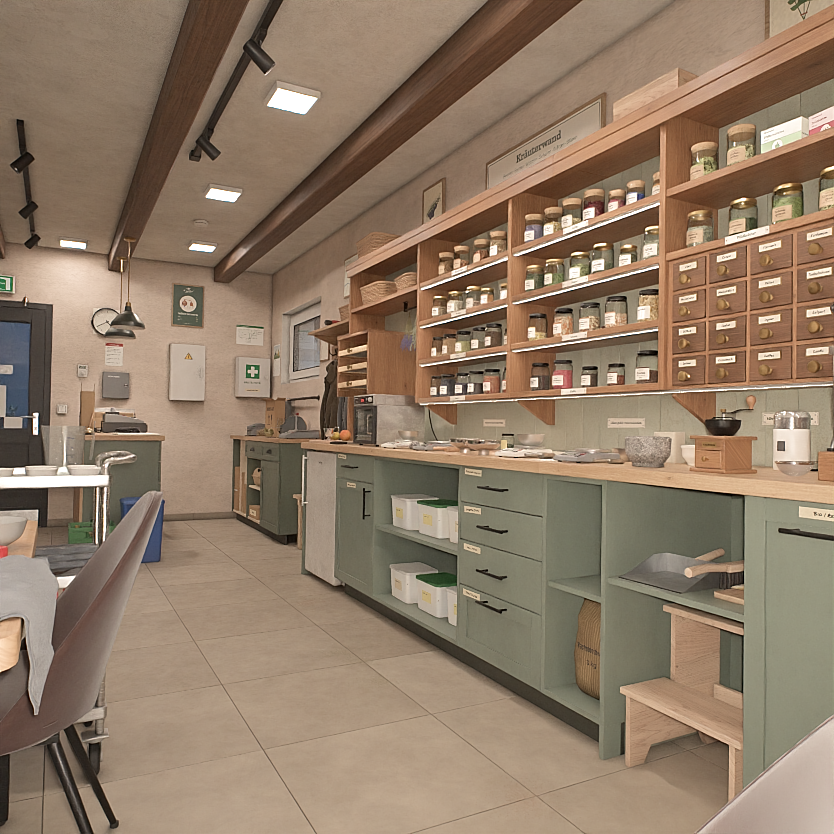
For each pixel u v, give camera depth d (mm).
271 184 4793
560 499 2398
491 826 1740
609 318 2610
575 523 2430
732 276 2111
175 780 1941
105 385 6774
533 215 3057
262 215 5504
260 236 5675
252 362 7387
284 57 3137
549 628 2371
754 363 2037
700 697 2016
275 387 7456
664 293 2335
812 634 1540
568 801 1864
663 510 2231
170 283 7138
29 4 2769
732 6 2452
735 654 2362
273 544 5820
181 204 5260
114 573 1345
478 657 2849
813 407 2142
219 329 7371
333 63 3183
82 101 3599
